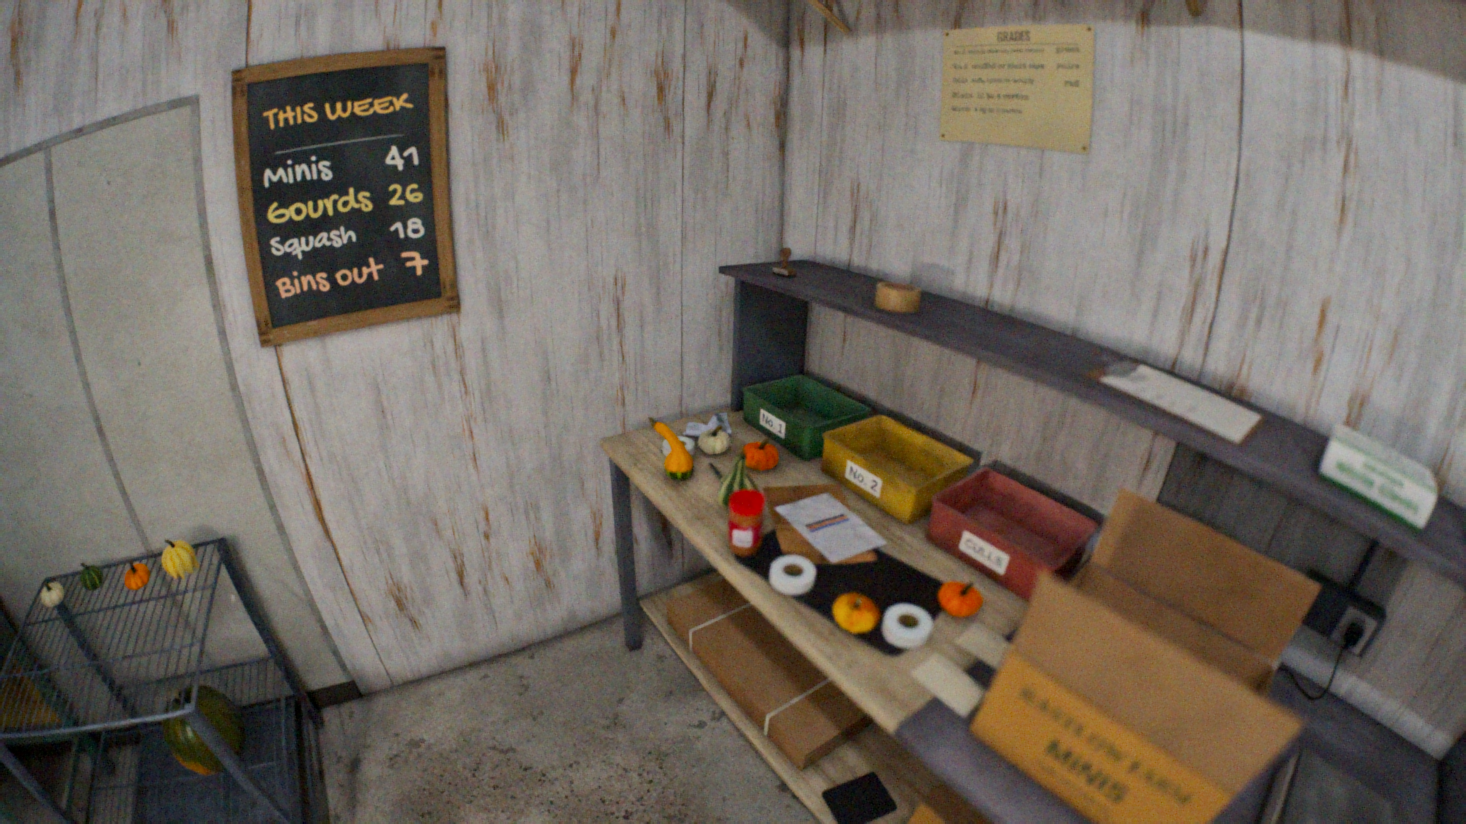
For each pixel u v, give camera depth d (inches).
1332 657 24.28
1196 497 36.25
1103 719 21.71
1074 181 40.95
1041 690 24.94
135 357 38.03
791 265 67.84
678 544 86.56
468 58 47.76
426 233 51.76
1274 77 23.14
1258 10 21.96
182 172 35.83
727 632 65.72
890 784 48.68
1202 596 25.74
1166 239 35.15
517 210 56.73
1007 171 46.38
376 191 47.45
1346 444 18.68
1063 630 23.27
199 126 35.30
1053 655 24.02
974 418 56.01
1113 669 20.98
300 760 52.60
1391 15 12.21
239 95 36.07
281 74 37.69
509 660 75.07
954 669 34.54
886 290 47.83
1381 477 16.48
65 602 36.24
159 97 31.58
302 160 42.22
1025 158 44.39
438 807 51.59
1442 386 16.29
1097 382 33.26
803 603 41.42
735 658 61.83
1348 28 16.05
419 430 58.92
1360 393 22.81
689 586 78.47
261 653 54.37
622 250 65.06
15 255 25.90
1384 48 14.03
